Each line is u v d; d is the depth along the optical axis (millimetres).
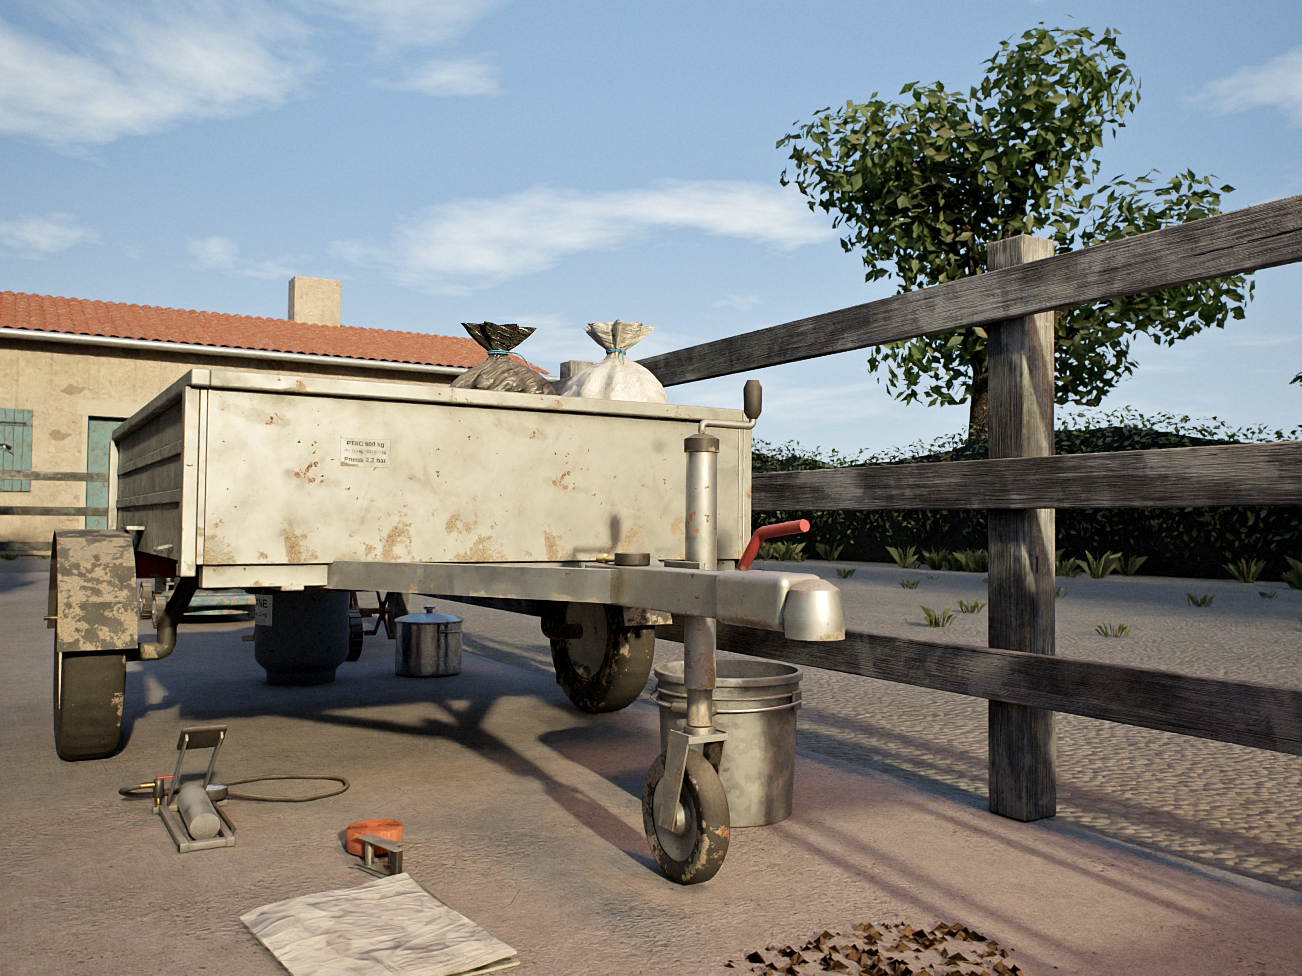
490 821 1992
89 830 1911
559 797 2171
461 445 2078
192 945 1398
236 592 5735
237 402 1871
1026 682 1985
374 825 1816
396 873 1646
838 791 2243
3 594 7853
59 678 2584
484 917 1507
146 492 2491
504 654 4599
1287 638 5588
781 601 1320
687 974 1322
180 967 1329
